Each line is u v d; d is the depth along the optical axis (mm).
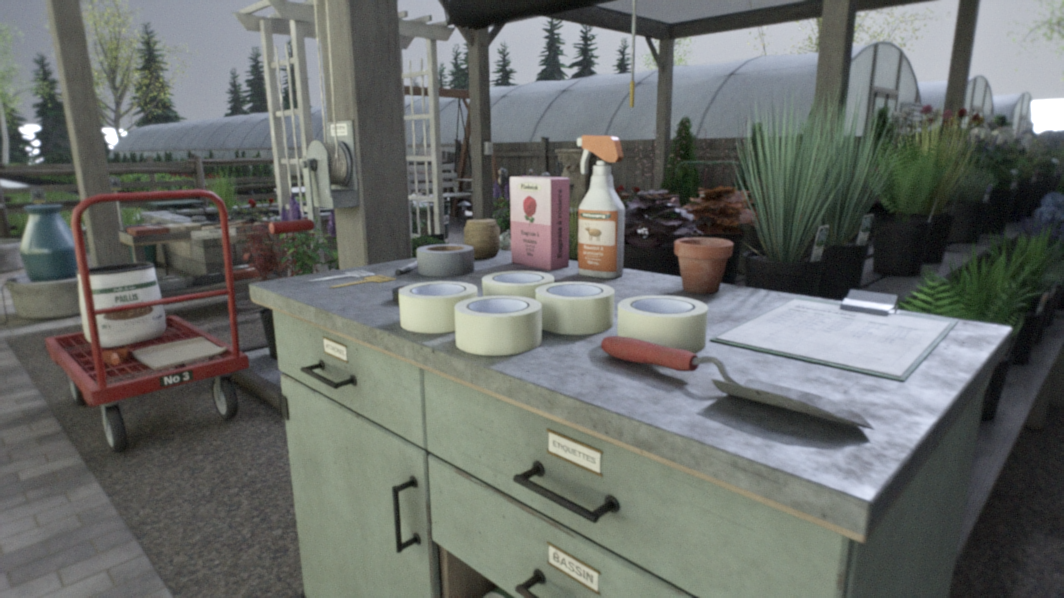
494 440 799
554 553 753
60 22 3444
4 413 2831
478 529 860
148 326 2885
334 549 1224
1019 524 1930
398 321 934
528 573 798
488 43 5580
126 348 2605
